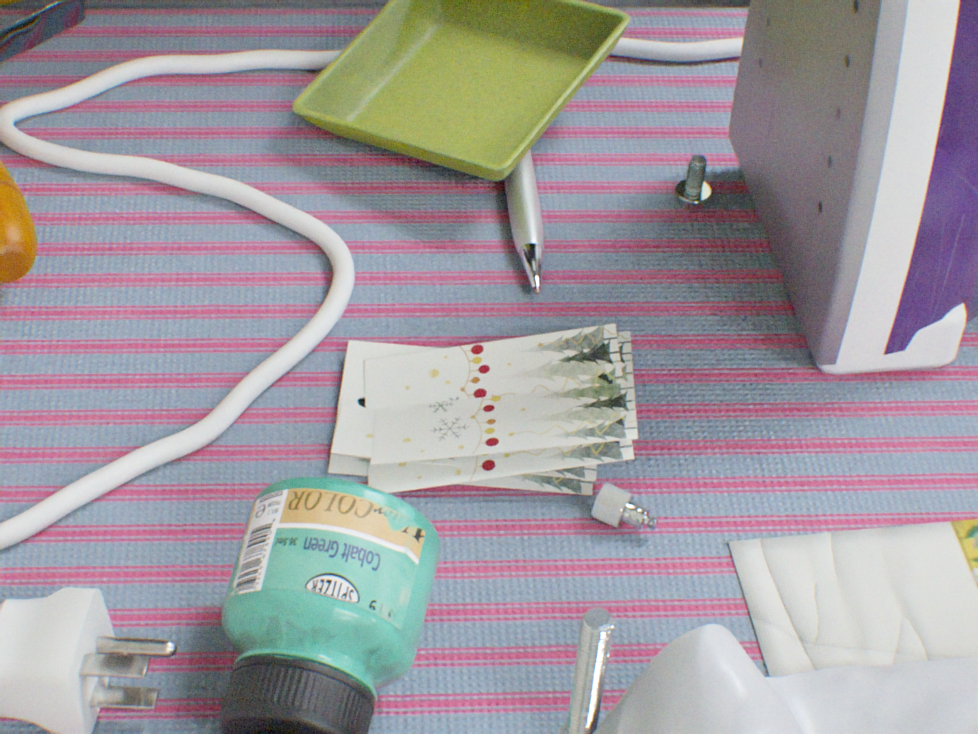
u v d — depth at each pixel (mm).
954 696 505
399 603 490
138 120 686
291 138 682
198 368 602
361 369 598
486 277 637
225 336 612
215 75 706
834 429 596
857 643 538
